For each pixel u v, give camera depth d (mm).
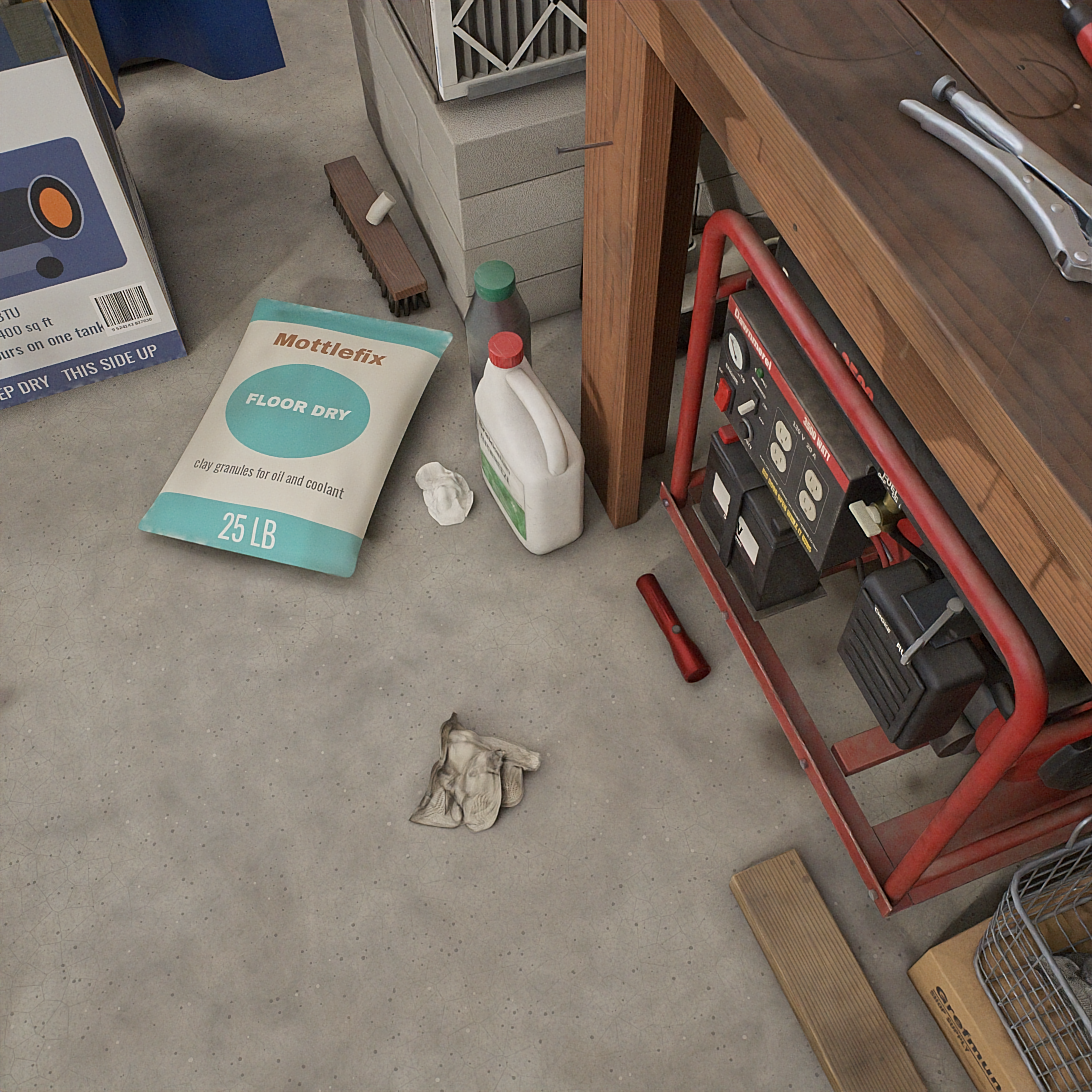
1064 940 1369
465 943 1483
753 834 1551
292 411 1818
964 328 747
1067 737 1053
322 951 1480
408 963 1472
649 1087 1395
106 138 1725
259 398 1841
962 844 1434
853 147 835
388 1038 1426
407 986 1457
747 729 1628
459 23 1600
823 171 825
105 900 1517
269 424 1810
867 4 920
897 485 1039
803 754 1473
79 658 1697
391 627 1717
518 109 1697
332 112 2307
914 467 1039
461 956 1475
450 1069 1408
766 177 958
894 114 853
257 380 1862
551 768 1602
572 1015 1438
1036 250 781
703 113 1032
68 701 1662
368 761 1610
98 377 1954
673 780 1591
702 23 928
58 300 1804
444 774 1582
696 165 1398
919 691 1181
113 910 1510
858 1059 1373
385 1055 1417
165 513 1779
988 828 1444
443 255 1988
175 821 1570
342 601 1740
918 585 1223
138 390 1952
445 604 1736
